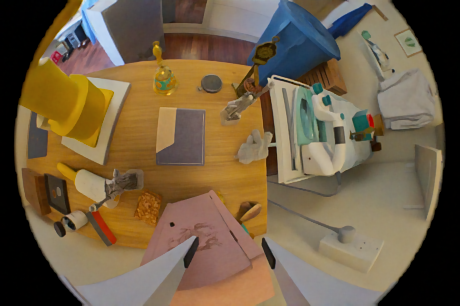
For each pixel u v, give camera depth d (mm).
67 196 139
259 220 287
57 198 117
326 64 1004
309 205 420
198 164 249
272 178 1093
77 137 142
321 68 1086
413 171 207
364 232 153
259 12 962
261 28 1213
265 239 81
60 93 67
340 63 1105
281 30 675
